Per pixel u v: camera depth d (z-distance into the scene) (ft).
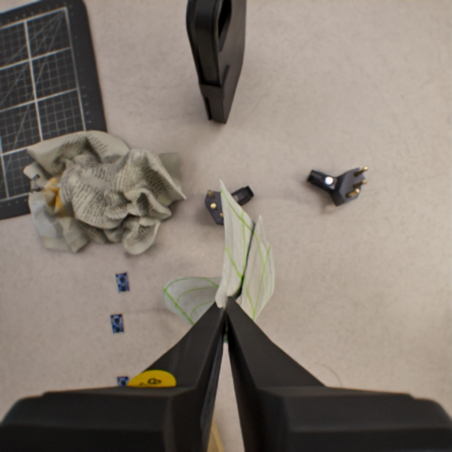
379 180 0.945
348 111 0.958
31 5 1.029
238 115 0.980
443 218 0.928
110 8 1.022
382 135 0.949
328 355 0.937
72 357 0.988
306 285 0.948
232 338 0.324
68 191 0.829
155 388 0.199
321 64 0.968
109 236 0.929
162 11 1.009
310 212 0.955
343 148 0.955
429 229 0.929
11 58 1.026
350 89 0.960
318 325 0.942
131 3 1.018
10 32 1.031
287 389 0.195
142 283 0.981
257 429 0.220
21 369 0.998
